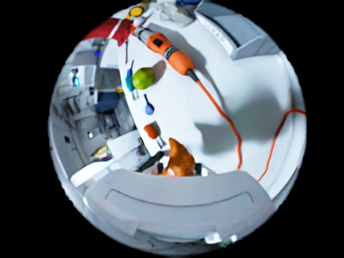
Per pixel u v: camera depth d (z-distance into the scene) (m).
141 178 0.066
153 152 0.290
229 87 0.101
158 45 0.084
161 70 0.148
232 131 0.125
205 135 0.157
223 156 0.152
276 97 0.053
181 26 0.074
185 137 0.185
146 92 0.194
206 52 0.092
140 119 0.252
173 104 0.168
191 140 0.180
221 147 0.147
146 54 0.145
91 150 1.642
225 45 0.061
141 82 0.133
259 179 0.104
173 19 0.052
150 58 0.146
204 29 0.063
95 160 0.895
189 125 0.168
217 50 0.080
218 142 0.147
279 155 0.065
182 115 0.167
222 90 0.110
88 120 1.726
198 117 0.151
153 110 0.197
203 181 0.062
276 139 0.067
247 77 0.077
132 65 0.181
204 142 0.164
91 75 0.451
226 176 0.063
